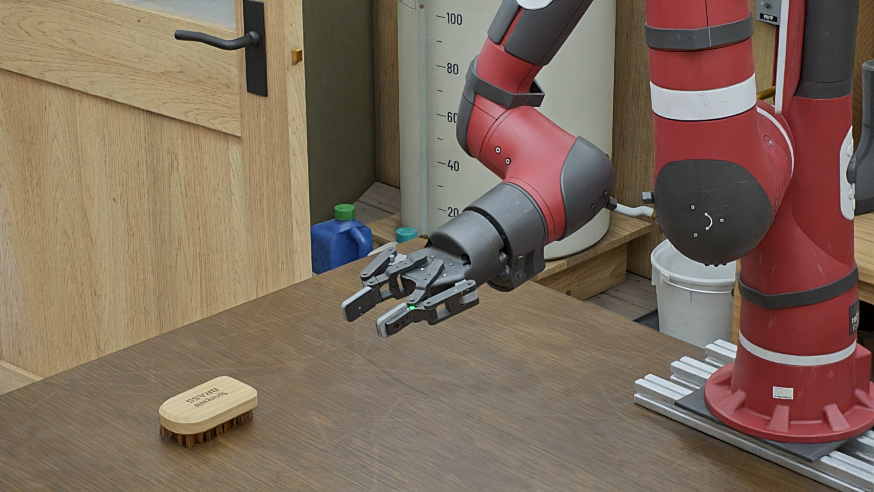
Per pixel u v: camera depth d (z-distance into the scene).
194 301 3.172
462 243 1.926
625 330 2.504
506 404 2.312
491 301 2.593
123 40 3.058
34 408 2.311
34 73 3.235
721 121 1.880
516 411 2.295
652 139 4.389
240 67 2.900
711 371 2.325
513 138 2.038
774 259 2.124
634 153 4.442
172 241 3.160
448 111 4.092
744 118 1.891
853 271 2.138
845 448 2.180
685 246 1.956
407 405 2.312
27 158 3.348
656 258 4.010
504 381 2.369
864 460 2.163
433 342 2.475
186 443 2.217
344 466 2.174
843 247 2.121
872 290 3.514
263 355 2.443
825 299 2.118
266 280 3.016
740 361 2.199
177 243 3.153
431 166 4.174
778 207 2.005
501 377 2.380
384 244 4.360
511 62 2.049
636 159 4.443
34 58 3.222
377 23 4.958
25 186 3.378
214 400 2.242
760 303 2.139
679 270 4.083
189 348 2.464
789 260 2.115
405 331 2.506
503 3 2.051
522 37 2.034
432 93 4.104
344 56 4.801
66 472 2.165
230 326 2.525
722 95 1.871
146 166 3.142
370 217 4.900
